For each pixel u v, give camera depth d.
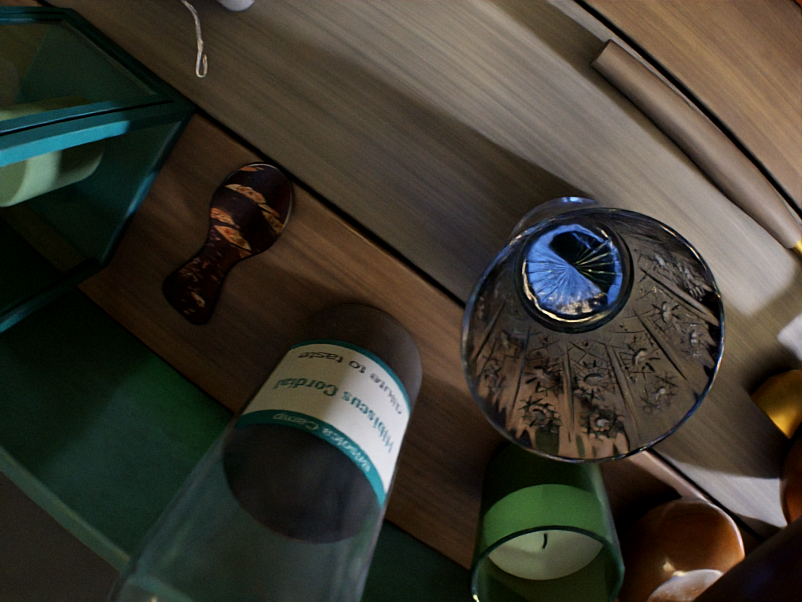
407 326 0.313
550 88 0.260
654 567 0.277
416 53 0.263
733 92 0.244
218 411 0.341
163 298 0.330
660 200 0.270
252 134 0.288
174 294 0.324
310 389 0.226
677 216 0.271
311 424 0.206
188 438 0.310
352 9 0.260
